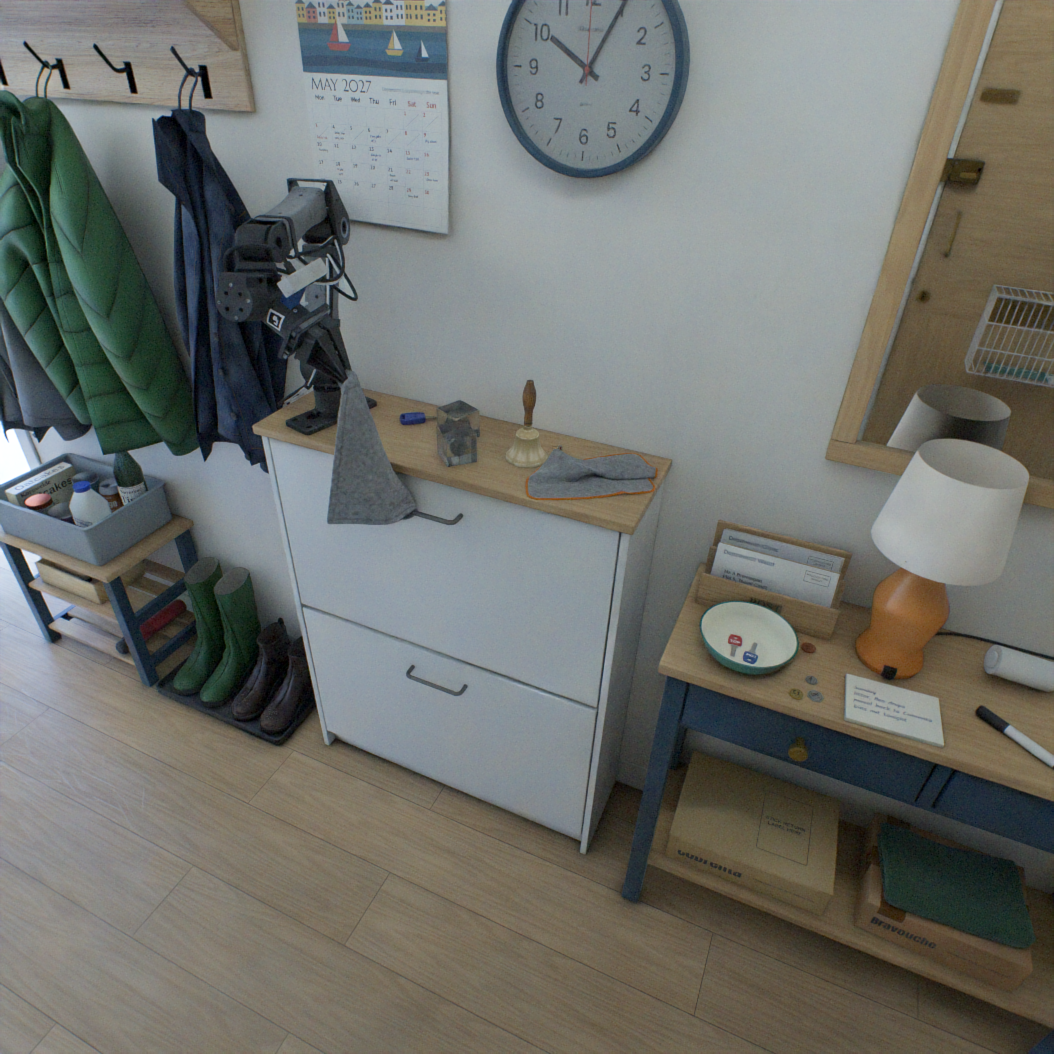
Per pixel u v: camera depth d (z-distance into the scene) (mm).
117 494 2096
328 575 1631
